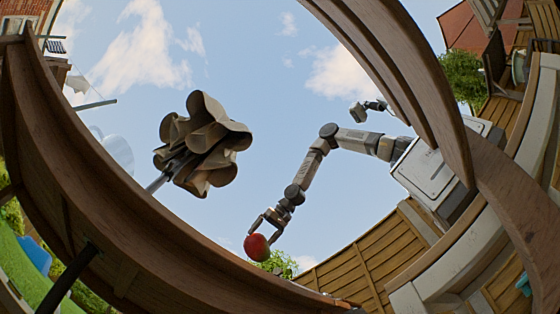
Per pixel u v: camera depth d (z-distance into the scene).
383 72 0.166
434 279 0.113
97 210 0.158
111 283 0.354
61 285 0.132
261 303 0.249
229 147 1.102
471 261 0.088
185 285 0.189
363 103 0.707
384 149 0.546
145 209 0.207
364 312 0.709
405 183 0.305
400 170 0.331
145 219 0.214
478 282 0.183
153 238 0.205
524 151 0.067
